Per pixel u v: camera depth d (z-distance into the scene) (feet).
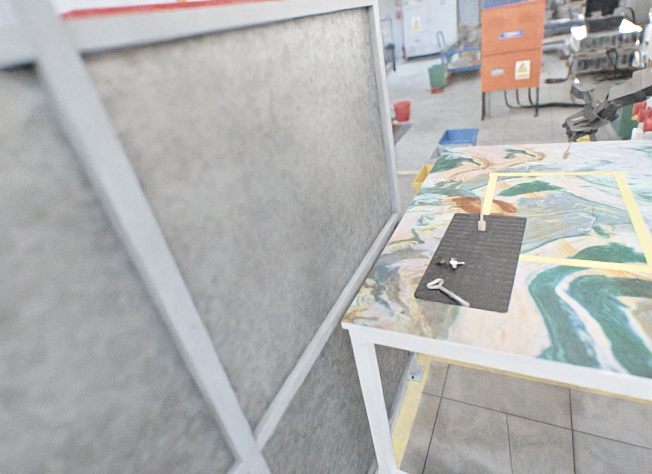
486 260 3.349
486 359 2.621
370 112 3.830
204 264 1.959
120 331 1.570
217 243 2.034
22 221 1.245
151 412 1.725
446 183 4.912
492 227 3.793
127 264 1.581
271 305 2.502
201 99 1.882
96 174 1.395
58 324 1.359
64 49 1.268
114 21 1.412
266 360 2.488
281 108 2.480
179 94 1.765
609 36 19.449
